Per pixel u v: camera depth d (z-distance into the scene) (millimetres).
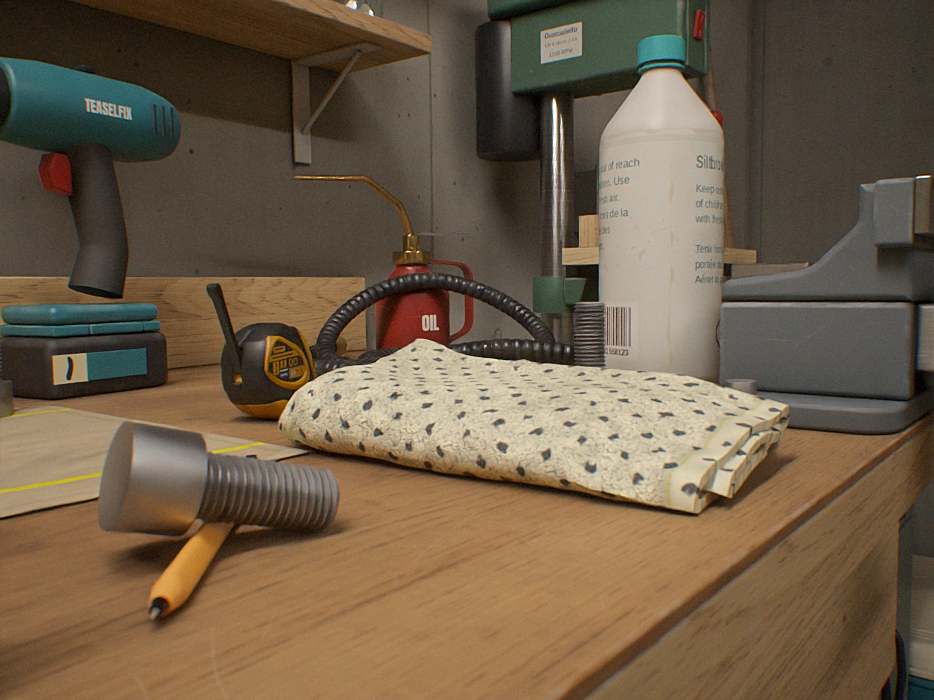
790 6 2004
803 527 280
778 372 464
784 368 462
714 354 561
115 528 218
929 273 458
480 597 202
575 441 301
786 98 2025
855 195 1945
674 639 196
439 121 1128
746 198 2080
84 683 160
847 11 1927
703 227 546
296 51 883
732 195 2003
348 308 779
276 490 242
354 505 289
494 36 1088
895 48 1872
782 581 262
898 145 1882
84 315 591
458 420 328
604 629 183
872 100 1908
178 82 813
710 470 278
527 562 228
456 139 1158
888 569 556
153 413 510
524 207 1299
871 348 433
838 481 317
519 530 257
